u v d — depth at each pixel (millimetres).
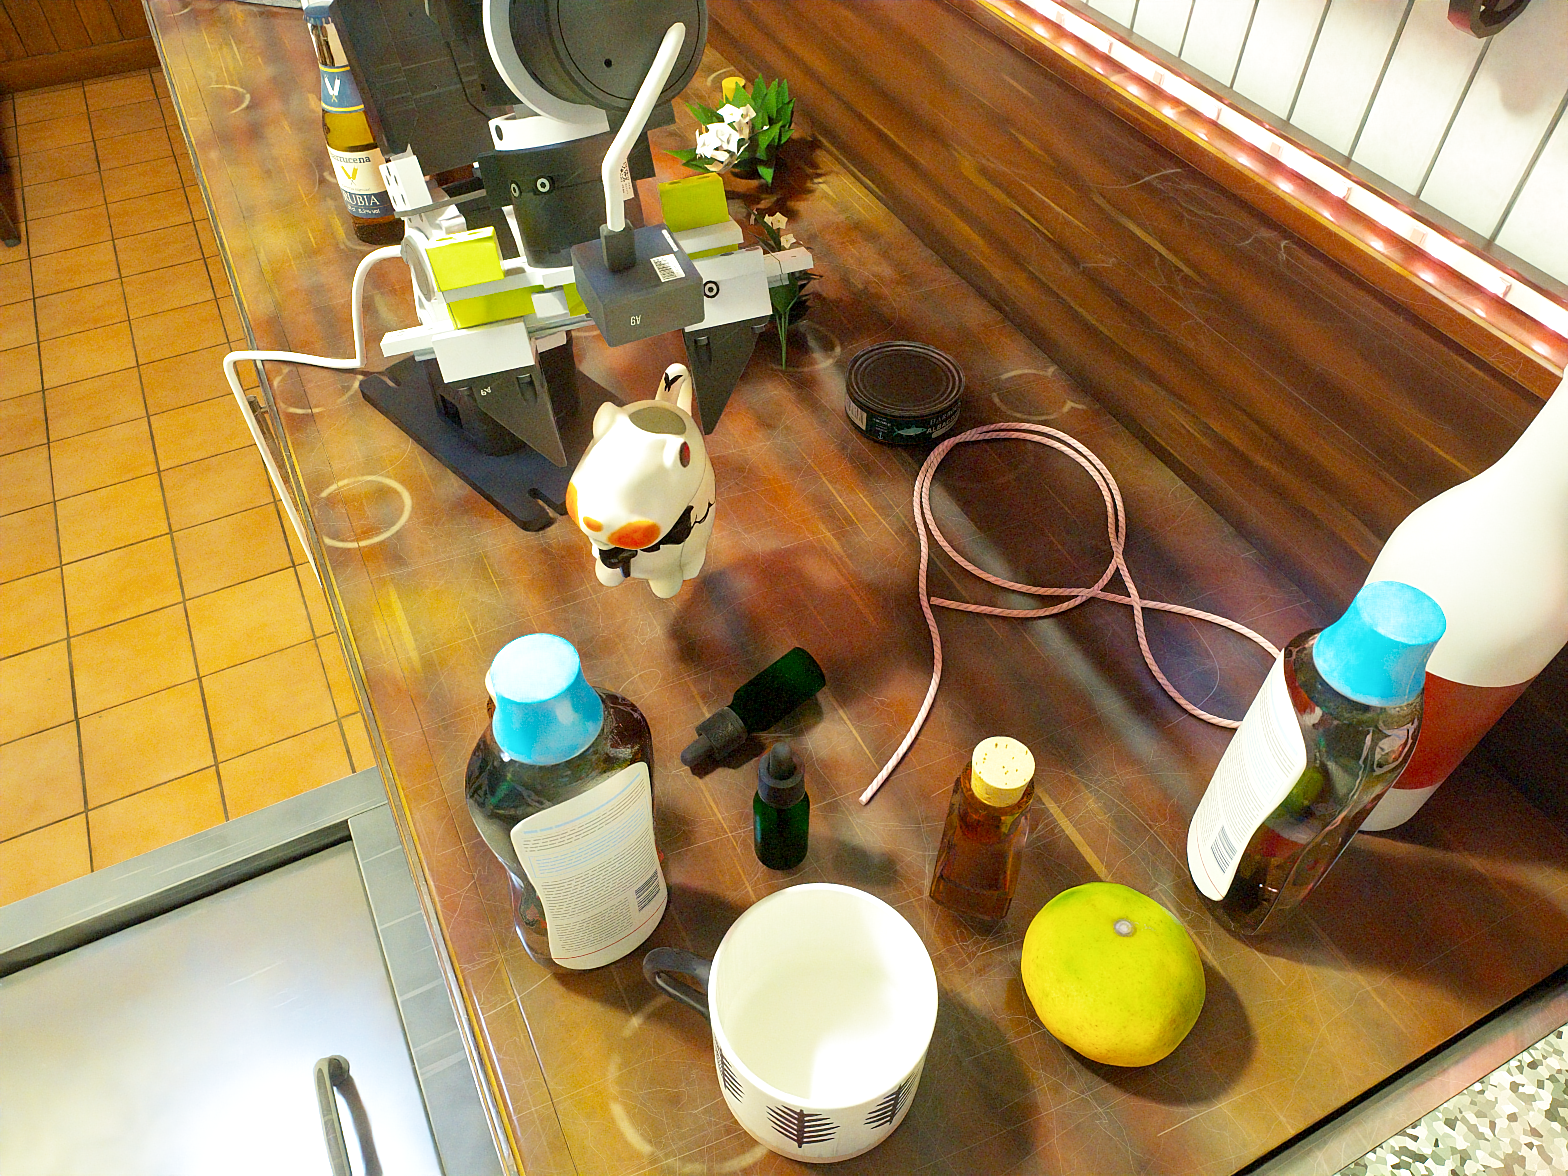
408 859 616
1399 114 567
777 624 696
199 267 2852
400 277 950
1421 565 486
